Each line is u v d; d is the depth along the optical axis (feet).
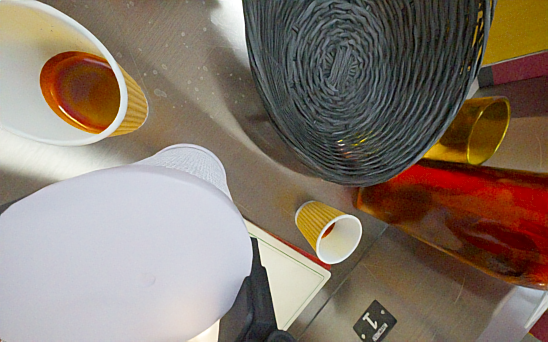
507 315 0.678
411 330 0.725
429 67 0.624
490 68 5.104
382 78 0.686
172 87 0.476
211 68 0.495
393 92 0.696
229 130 0.561
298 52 0.547
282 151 0.649
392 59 0.669
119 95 0.397
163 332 0.182
